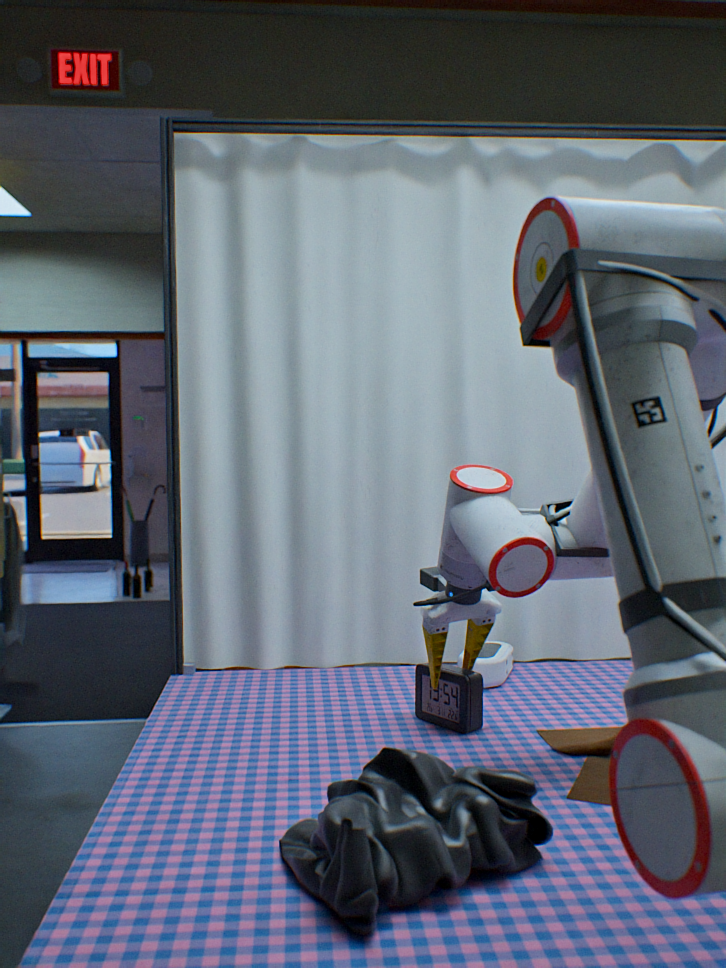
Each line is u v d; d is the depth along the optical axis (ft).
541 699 4.619
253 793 3.425
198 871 2.810
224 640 5.309
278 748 3.921
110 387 32.269
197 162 5.126
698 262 2.393
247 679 5.051
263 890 2.688
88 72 13.039
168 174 5.020
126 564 25.261
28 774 11.864
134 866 2.846
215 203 5.185
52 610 23.328
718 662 2.019
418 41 13.604
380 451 5.300
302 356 5.201
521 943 2.395
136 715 14.370
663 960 2.311
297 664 5.337
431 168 5.259
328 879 2.511
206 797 3.390
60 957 2.348
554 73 13.816
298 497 5.260
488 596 4.056
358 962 2.314
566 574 3.519
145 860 2.886
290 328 5.216
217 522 5.261
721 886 1.921
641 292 2.315
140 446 32.202
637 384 2.279
